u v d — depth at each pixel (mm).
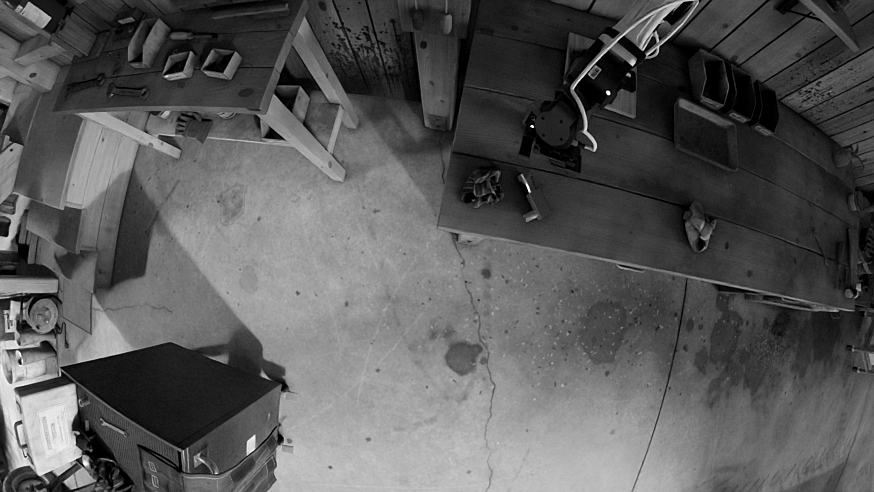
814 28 454
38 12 537
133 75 780
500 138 790
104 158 1419
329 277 1620
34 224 1300
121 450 715
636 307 1602
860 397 1486
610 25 823
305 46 958
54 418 593
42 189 1139
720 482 1488
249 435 1131
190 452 742
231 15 751
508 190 779
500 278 1618
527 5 826
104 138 1381
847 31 307
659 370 1571
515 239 770
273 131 1371
